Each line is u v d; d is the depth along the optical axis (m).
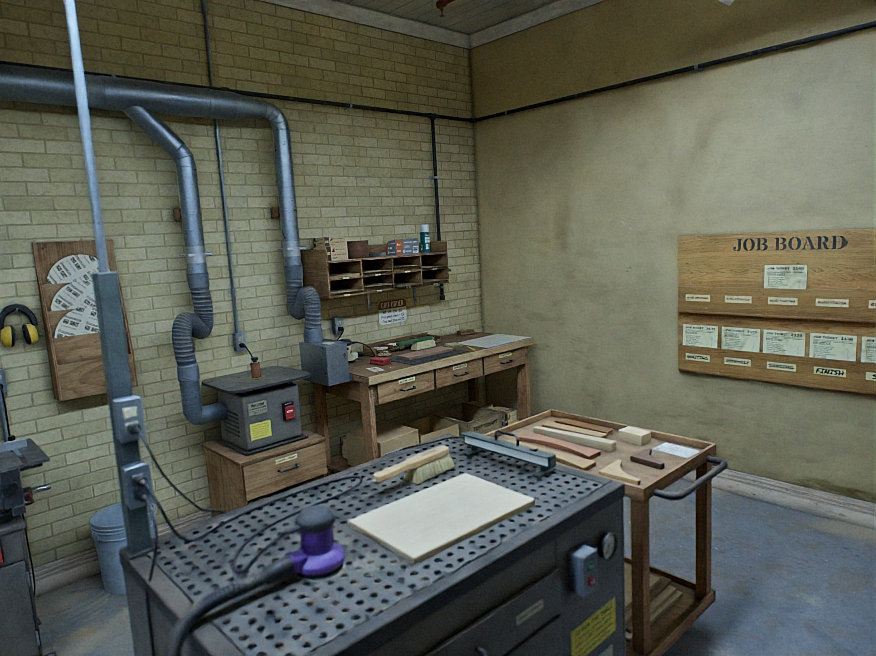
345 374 3.671
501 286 4.977
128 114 3.099
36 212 2.985
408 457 2.279
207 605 1.334
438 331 4.849
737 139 3.515
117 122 3.201
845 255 3.194
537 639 1.660
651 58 3.819
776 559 3.025
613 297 4.239
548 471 2.052
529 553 1.629
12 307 2.916
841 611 2.603
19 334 2.969
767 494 3.632
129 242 3.277
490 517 1.720
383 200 4.403
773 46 3.255
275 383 3.327
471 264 5.054
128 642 2.661
